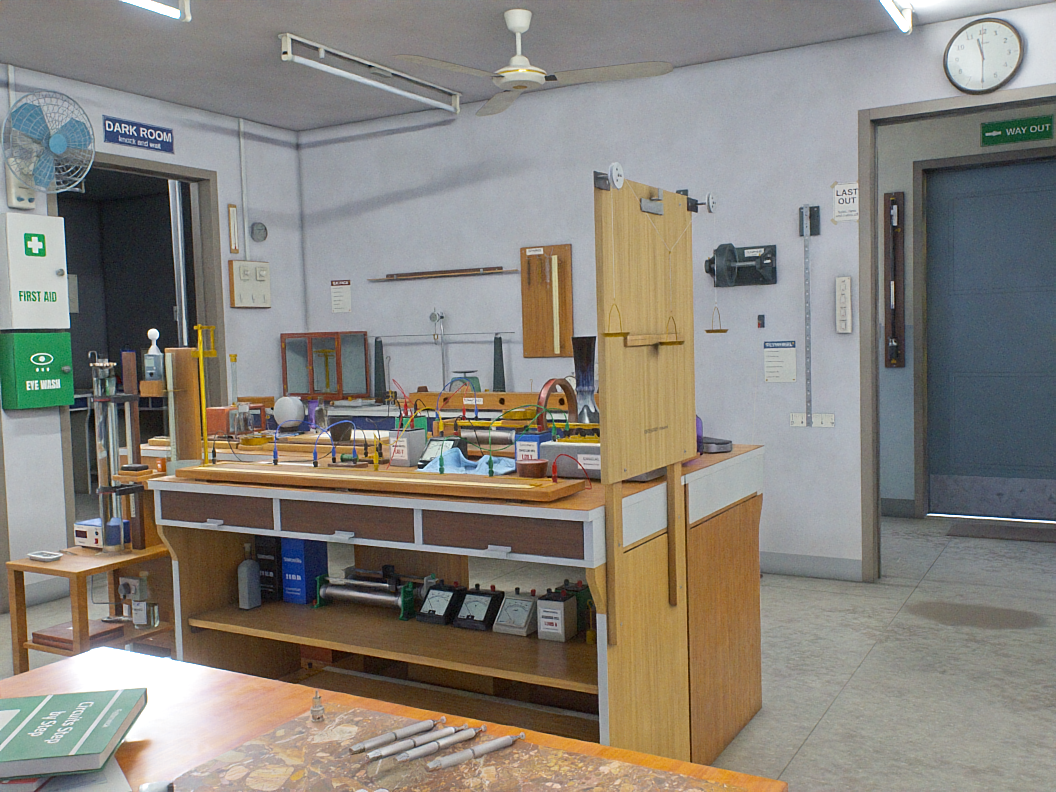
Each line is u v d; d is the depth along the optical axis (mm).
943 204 5894
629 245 2113
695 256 4825
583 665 2293
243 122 5647
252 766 946
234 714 1083
